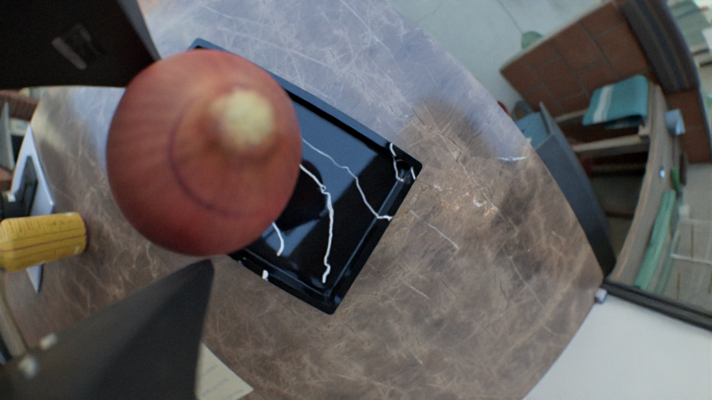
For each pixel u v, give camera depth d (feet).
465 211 0.820
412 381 0.830
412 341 0.820
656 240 1.138
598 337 0.805
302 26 0.725
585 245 0.918
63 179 0.603
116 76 0.168
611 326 0.772
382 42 0.761
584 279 0.931
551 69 2.796
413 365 0.826
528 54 2.931
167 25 0.650
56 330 0.585
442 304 0.826
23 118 1.797
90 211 0.642
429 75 0.785
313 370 0.781
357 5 0.743
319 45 0.737
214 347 0.734
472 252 0.831
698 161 1.142
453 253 0.821
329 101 0.750
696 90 0.721
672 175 1.279
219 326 0.735
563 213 0.885
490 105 0.818
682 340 0.312
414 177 0.685
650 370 0.402
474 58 3.674
